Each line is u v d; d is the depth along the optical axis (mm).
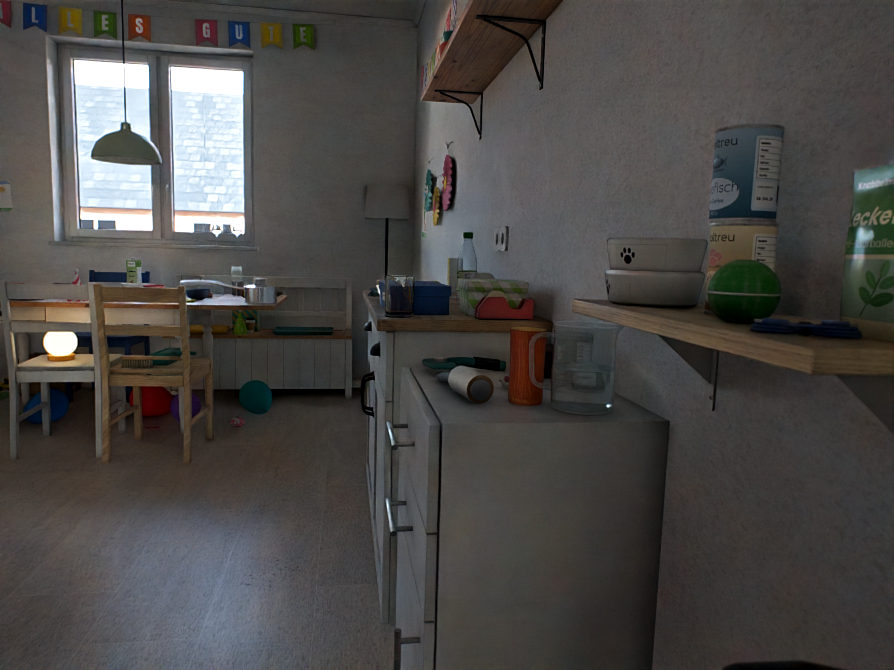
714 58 955
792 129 787
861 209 592
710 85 965
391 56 4912
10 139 4592
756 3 858
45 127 4616
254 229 5085
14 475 2997
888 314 546
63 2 4536
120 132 3753
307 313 5008
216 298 4098
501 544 1057
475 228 2681
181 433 3749
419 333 1632
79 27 4547
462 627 1065
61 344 3370
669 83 1087
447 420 1038
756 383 851
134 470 3109
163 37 4659
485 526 1049
